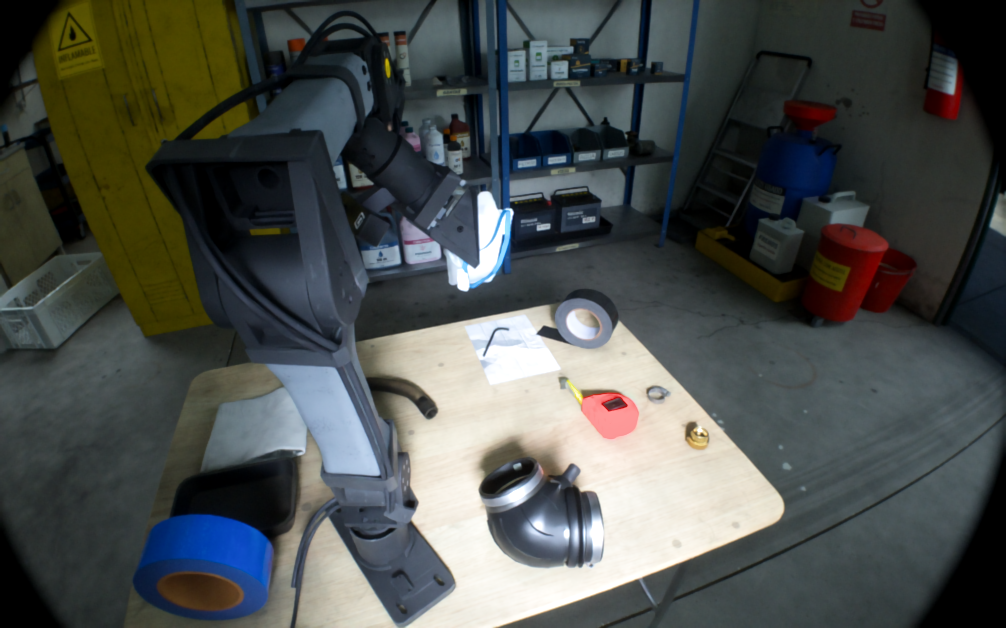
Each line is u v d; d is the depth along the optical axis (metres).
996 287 2.233
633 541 0.523
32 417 1.672
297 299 0.274
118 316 2.319
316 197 0.253
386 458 0.389
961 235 1.765
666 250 2.697
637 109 2.690
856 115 2.157
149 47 1.540
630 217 2.827
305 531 0.494
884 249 1.752
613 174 2.894
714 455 0.620
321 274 0.268
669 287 2.344
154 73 1.592
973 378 1.645
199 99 1.691
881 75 1.963
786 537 1.198
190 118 1.716
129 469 1.469
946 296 1.889
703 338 1.977
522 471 0.543
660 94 2.693
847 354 1.836
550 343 0.846
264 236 0.289
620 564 0.501
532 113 2.549
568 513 0.470
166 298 2.062
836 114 2.268
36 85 3.275
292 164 0.246
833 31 2.144
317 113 0.302
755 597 1.070
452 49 2.261
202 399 0.751
